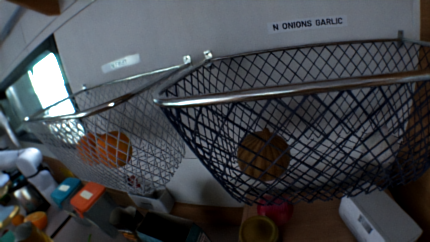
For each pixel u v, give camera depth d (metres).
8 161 0.368
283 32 0.259
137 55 0.302
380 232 0.170
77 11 0.278
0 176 0.417
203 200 0.453
